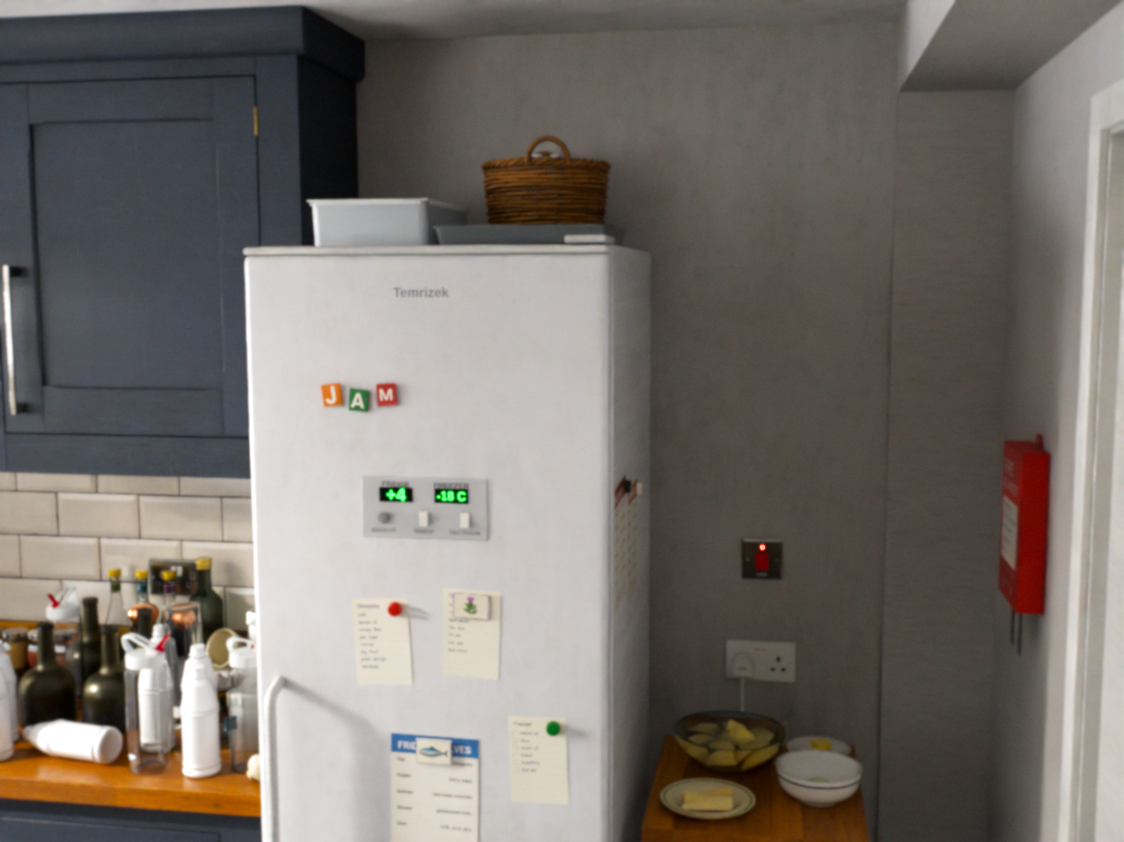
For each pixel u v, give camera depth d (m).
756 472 2.612
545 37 2.585
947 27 1.829
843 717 2.638
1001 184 2.447
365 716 2.067
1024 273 2.295
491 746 2.035
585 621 1.985
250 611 2.658
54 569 2.904
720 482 2.627
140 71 2.391
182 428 2.459
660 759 2.475
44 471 2.521
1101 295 1.741
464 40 2.614
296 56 2.336
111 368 2.480
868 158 2.503
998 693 2.487
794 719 2.657
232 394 2.433
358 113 2.670
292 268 2.002
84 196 2.449
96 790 2.237
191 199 2.412
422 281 1.968
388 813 2.080
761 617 2.644
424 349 1.980
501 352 1.959
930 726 2.589
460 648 2.025
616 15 2.404
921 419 2.523
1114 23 1.697
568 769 2.017
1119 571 0.812
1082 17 1.762
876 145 2.498
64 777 2.264
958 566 2.543
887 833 2.630
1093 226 1.735
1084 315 1.778
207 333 2.437
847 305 2.542
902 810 2.619
